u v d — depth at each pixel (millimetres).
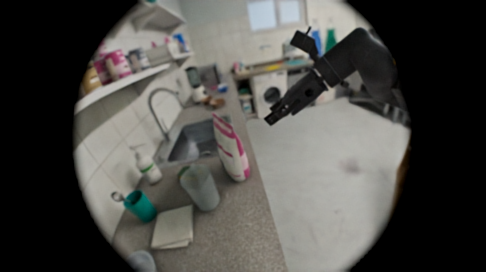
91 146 496
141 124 860
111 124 626
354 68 281
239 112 1199
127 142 712
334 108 2792
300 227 1208
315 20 2628
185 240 430
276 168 1831
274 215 1350
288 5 2587
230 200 540
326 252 997
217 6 2414
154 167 679
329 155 1825
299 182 1595
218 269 359
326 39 2842
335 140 2031
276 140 2309
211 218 493
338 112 2640
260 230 431
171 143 986
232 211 502
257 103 2818
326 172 1623
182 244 421
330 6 2525
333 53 287
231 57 2913
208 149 1148
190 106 1600
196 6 2371
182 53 1259
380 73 206
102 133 565
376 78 216
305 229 1184
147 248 429
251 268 349
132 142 750
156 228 474
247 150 766
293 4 2581
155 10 861
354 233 1047
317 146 2009
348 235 1050
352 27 2762
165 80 1323
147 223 511
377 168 1488
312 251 1031
